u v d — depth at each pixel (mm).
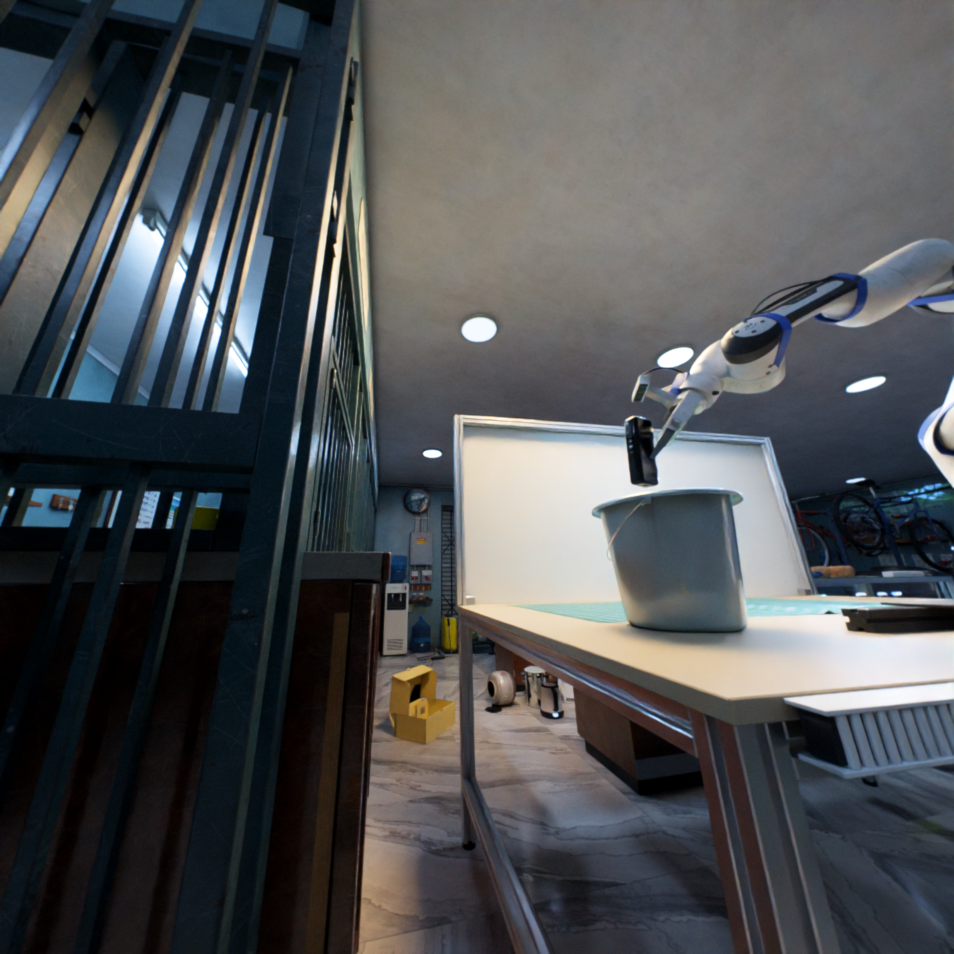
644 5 971
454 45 1038
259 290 1887
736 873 273
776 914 244
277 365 369
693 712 316
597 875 1095
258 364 539
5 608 390
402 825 1336
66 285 353
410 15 982
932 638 522
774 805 274
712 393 801
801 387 2930
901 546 5656
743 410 3316
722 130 1244
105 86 638
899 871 1093
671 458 1944
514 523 1659
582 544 1690
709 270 1807
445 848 1217
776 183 1413
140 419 324
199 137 570
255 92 753
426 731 2025
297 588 400
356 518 2279
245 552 310
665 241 1649
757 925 264
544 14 984
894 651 436
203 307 1902
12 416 301
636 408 3245
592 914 968
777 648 465
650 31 1017
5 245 476
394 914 976
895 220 1568
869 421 3591
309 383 459
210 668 413
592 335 2272
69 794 357
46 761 249
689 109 1187
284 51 658
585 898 1017
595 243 1653
